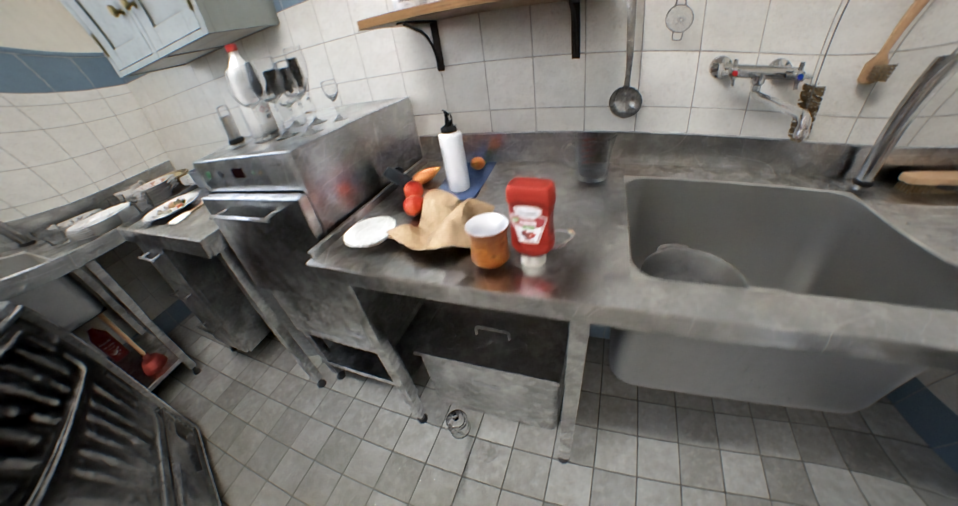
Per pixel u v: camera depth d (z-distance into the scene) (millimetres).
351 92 1108
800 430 978
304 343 1519
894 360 373
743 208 807
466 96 994
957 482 803
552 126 969
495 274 596
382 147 948
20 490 520
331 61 1053
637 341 637
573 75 859
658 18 706
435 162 1153
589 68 835
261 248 876
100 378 849
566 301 519
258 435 1244
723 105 772
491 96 970
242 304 1430
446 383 1158
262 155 684
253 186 764
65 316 1038
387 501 1013
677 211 881
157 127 1619
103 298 1442
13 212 1187
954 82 574
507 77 920
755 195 776
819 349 408
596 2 730
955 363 347
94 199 1406
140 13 819
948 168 641
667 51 745
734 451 980
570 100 904
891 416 946
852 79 622
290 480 1084
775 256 849
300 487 1062
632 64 793
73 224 1220
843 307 415
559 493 980
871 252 601
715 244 897
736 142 798
